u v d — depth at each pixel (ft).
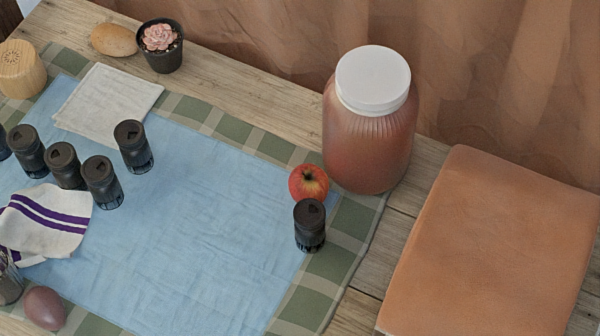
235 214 4.615
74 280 4.423
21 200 4.577
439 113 4.799
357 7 4.402
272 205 4.643
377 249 4.502
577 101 4.326
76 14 5.407
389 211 4.621
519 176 4.182
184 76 5.129
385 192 4.676
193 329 4.273
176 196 4.681
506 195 4.086
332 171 4.547
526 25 4.049
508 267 3.882
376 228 4.568
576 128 4.485
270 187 4.703
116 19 5.379
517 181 4.140
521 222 4.019
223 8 5.110
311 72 5.218
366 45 4.627
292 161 4.792
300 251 4.493
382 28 4.496
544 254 3.929
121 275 4.434
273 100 5.025
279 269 4.438
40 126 4.943
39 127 4.940
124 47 5.095
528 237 3.979
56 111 4.998
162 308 4.334
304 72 5.201
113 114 4.961
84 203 4.616
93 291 4.388
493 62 4.380
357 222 4.581
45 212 4.624
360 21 4.477
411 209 4.625
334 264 4.452
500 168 4.220
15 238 4.460
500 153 4.867
